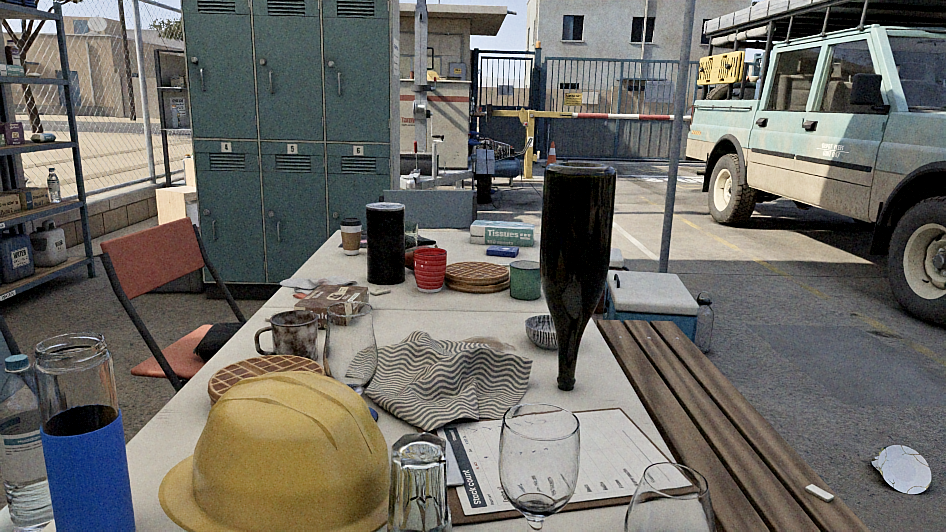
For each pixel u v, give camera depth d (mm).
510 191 8862
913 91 5896
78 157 4047
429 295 1559
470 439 889
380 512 719
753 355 3204
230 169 3644
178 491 750
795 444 2363
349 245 1917
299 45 3480
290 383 728
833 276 4775
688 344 2092
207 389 962
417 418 922
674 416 1603
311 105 3560
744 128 6283
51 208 3811
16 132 3650
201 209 3696
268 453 668
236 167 3650
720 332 3520
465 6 9521
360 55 3498
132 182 6089
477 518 724
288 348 1110
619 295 2920
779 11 5711
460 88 6778
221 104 3551
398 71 3862
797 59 5914
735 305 4009
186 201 5732
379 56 3501
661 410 1633
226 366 1026
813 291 4365
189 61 3492
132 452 845
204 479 694
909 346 3385
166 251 1894
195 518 702
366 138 3610
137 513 723
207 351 1792
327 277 1643
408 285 1638
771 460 1414
